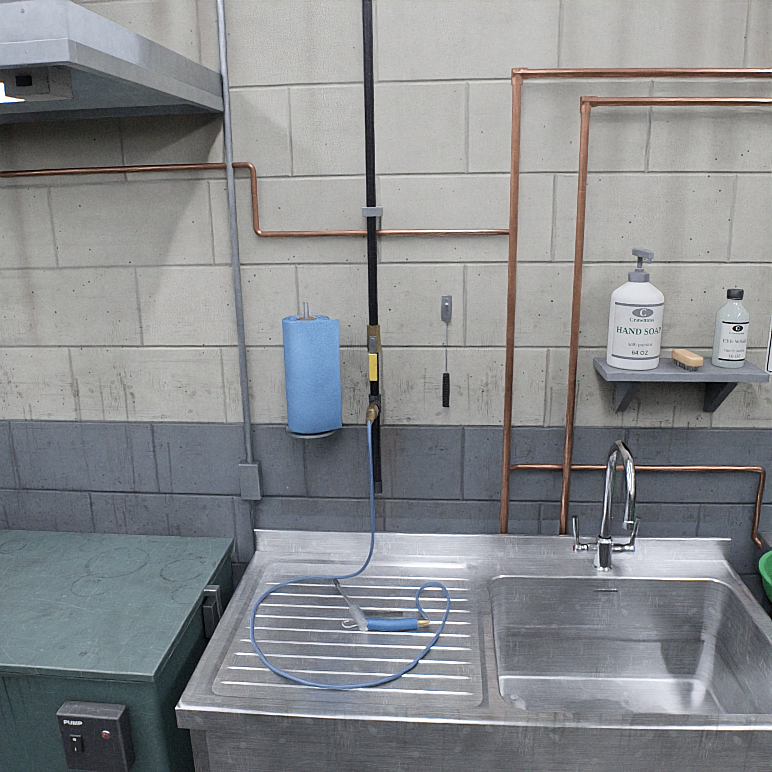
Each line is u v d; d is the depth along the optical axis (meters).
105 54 1.022
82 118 1.624
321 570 1.741
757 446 1.726
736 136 1.537
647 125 1.548
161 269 1.728
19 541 1.836
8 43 0.922
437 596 1.621
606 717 1.222
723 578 1.650
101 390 1.829
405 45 1.545
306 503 1.868
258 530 1.810
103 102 1.501
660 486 1.775
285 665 1.390
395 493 1.839
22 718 1.392
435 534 1.773
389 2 1.523
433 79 1.559
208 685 1.327
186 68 1.357
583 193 1.553
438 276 1.678
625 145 1.563
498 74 1.545
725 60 1.497
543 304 1.675
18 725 1.398
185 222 1.692
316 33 1.552
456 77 1.554
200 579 1.651
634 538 1.686
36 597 1.577
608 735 1.205
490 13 1.512
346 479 1.840
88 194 1.692
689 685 1.699
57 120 1.644
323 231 1.653
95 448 1.876
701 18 1.478
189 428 1.837
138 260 1.727
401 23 1.533
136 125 1.638
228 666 1.388
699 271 1.624
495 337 1.706
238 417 1.817
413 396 1.764
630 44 1.505
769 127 1.526
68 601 1.561
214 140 1.634
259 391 1.793
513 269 1.611
